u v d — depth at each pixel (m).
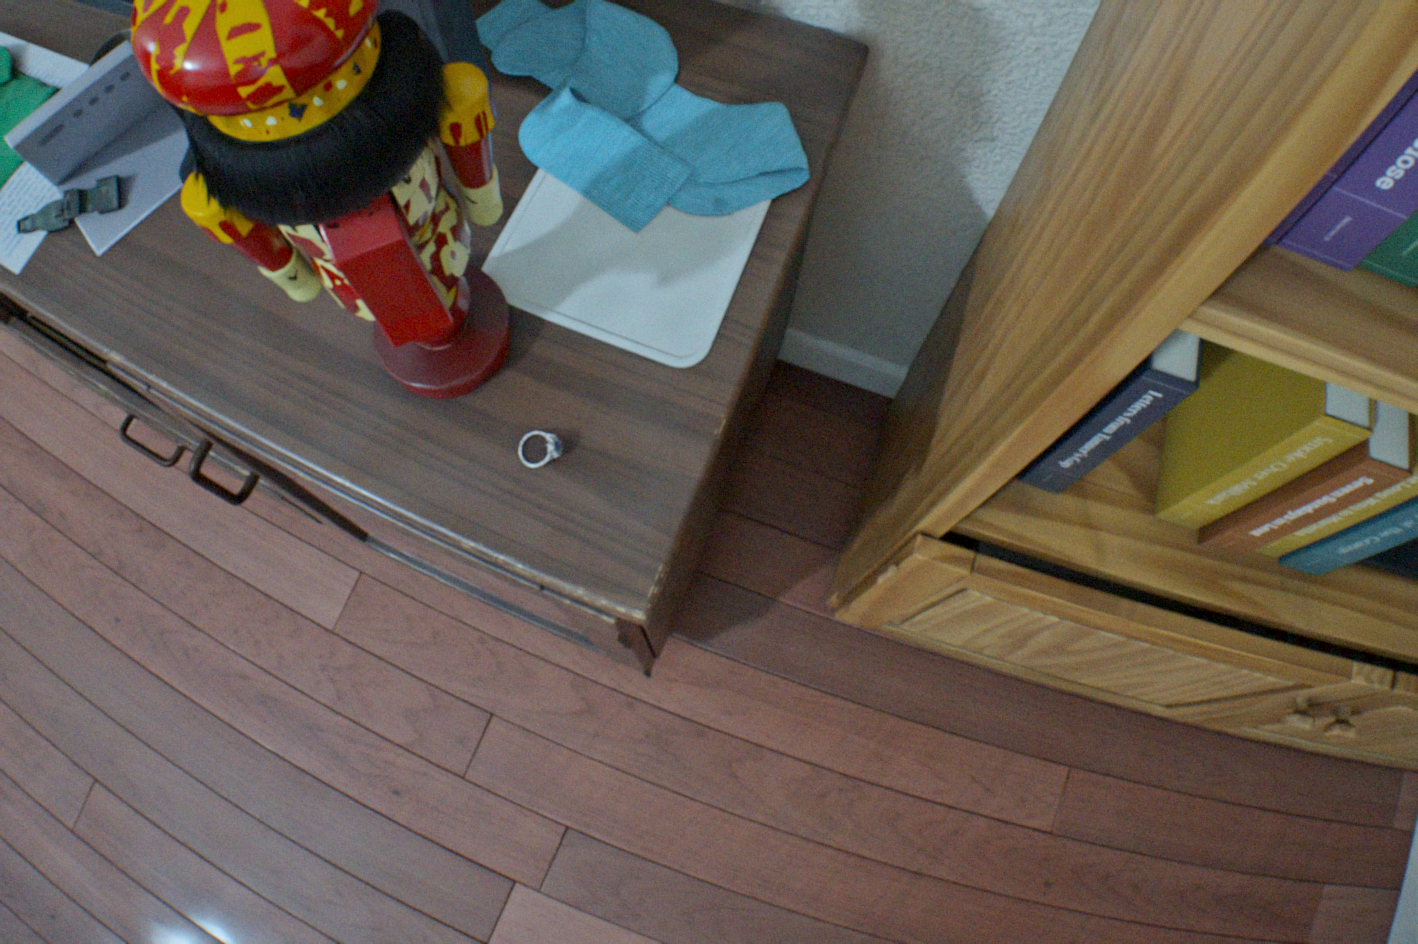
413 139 0.309
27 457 1.044
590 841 0.836
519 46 0.624
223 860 0.794
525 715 0.910
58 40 0.647
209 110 0.249
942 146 0.718
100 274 0.526
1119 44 0.435
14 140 0.478
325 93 0.275
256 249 0.353
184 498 1.030
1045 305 0.435
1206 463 0.528
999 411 0.458
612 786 0.870
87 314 0.510
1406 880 0.724
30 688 0.875
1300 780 0.828
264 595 0.970
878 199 0.812
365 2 0.260
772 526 1.035
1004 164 0.706
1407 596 0.534
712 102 0.599
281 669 0.923
